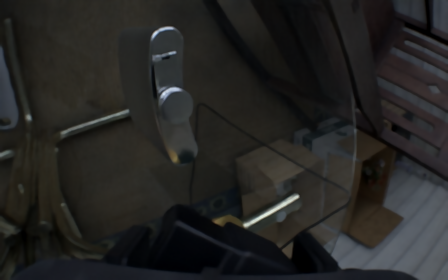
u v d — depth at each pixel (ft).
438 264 3.387
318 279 0.193
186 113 0.601
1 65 0.523
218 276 0.191
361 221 4.529
